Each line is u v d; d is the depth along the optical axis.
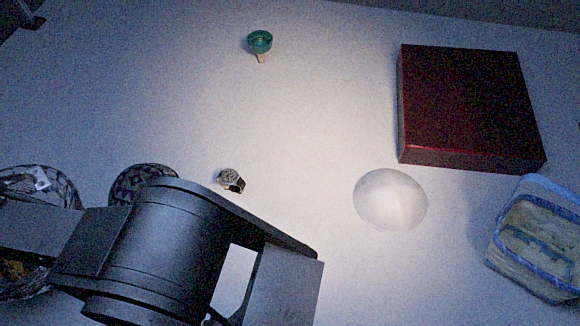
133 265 0.201
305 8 1.302
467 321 0.738
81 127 1.034
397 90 1.064
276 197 0.899
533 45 1.169
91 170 0.956
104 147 0.995
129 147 0.992
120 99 1.088
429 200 0.884
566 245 0.764
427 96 0.965
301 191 0.907
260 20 1.272
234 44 1.208
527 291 0.766
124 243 0.210
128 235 0.213
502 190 0.894
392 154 0.959
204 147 0.986
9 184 0.590
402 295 0.768
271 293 0.252
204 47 1.203
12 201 0.269
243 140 0.995
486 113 0.929
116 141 1.004
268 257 0.263
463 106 0.943
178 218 0.217
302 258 0.269
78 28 1.273
